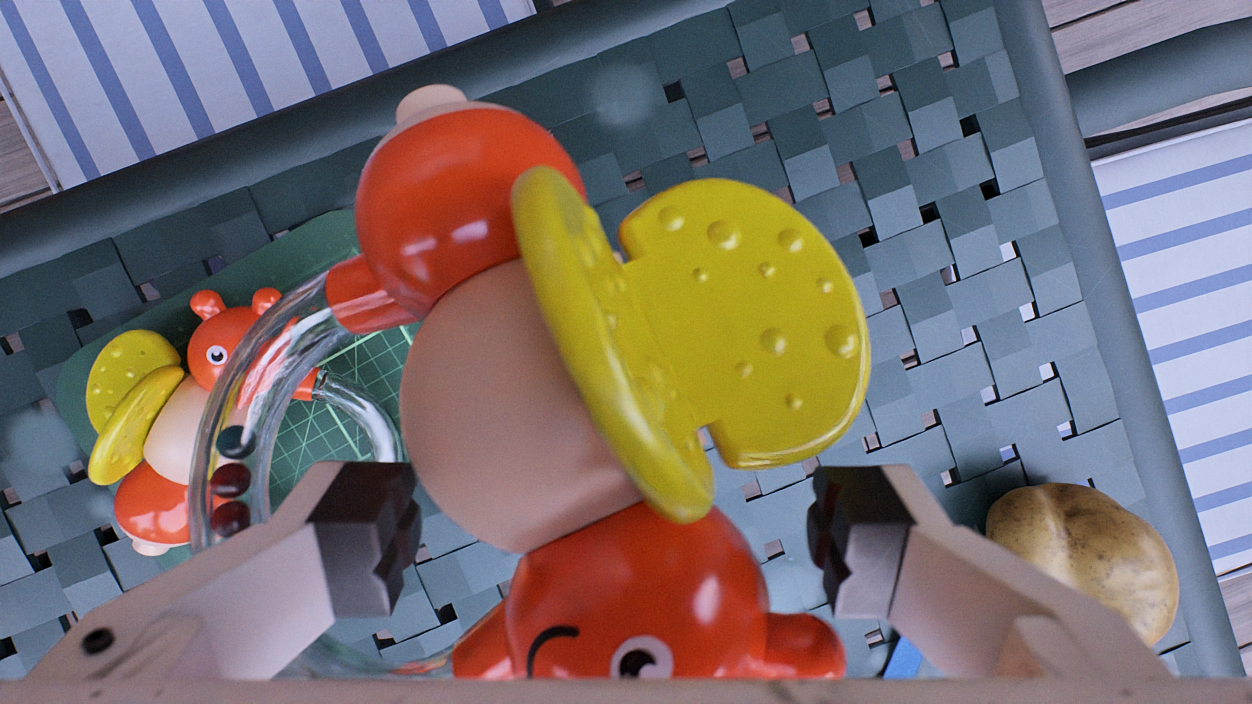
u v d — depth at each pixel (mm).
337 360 308
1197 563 349
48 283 301
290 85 538
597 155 312
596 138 312
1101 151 636
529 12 560
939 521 90
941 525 89
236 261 306
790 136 318
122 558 314
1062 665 67
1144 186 596
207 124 536
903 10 317
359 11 536
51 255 300
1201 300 604
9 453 306
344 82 540
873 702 54
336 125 303
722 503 331
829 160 320
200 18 530
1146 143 638
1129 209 594
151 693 54
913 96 320
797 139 318
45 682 55
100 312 304
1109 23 1056
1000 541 307
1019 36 320
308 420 310
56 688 54
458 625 328
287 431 309
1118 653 68
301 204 305
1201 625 352
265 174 303
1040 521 297
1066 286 333
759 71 314
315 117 302
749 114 316
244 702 53
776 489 333
